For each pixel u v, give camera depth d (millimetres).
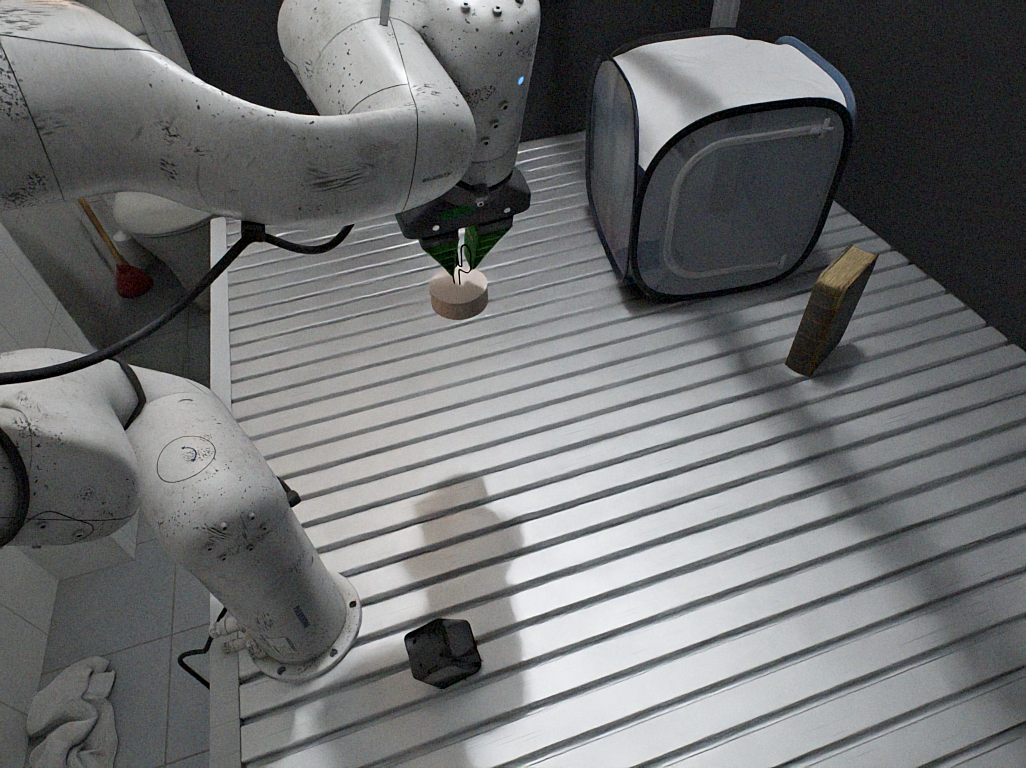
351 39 341
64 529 404
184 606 1627
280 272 1163
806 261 1111
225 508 470
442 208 515
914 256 1087
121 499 424
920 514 772
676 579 731
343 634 696
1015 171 888
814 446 847
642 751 616
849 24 1090
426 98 330
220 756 633
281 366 997
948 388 919
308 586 608
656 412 899
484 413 913
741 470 827
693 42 1039
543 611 713
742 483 827
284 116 294
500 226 574
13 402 410
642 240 949
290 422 918
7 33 260
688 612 706
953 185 983
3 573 1492
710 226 954
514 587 737
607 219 1118
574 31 1313
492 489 825
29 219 2042
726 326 1010
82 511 405
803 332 888
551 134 1458
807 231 996
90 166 290
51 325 1620
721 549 753
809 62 953
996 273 954
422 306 1079
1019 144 874
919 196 1047
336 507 818
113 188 311
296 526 575
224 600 564
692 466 843
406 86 331
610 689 655
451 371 972
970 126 933
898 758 602
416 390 949
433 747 637
